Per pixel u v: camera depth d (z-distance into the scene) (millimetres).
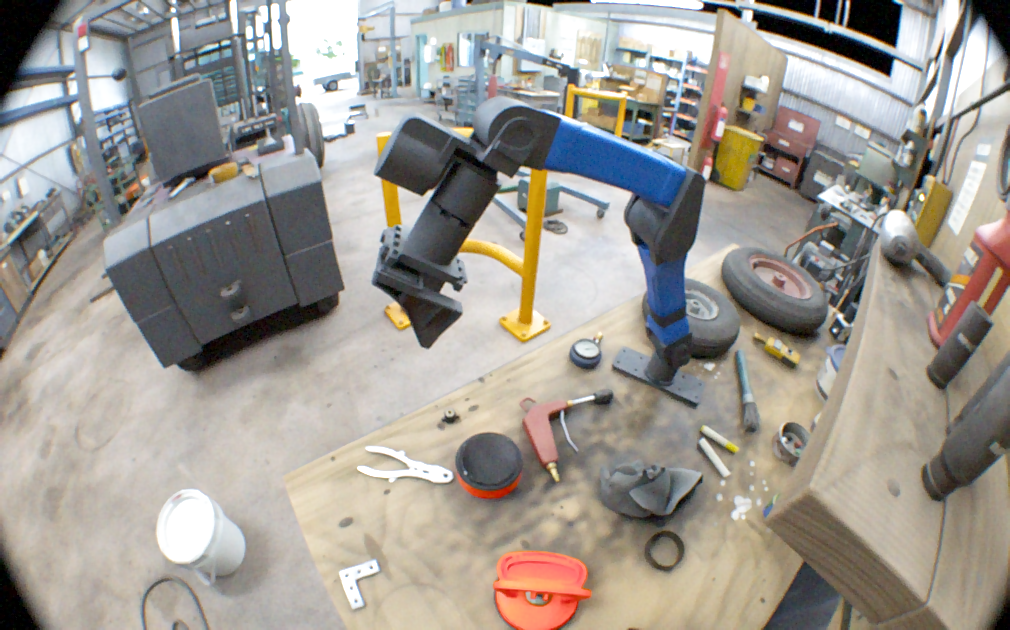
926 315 262
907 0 1961
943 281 328
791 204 4772
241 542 1061
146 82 6887
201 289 1334
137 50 5805
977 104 273
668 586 431
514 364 749
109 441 1221
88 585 623
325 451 1470
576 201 3633
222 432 1448
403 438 605
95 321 1909
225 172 1294
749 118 4891
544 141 318
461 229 362
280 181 1402
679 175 385
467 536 488
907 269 356
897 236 317
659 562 461
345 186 3794
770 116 5392
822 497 126
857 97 3984
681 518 513
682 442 623
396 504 515
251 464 1358
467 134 1627
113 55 4736
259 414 1561
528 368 743
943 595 65
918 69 1591
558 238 2993
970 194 400
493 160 310
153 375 1624
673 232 426
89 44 469
